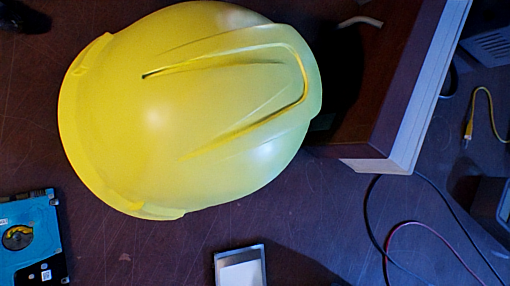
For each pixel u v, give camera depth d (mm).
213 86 270
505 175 750
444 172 662
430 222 637
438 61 488
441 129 665
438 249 642
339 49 559
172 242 420
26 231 350
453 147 678
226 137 279
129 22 410
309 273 510
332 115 478
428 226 634
